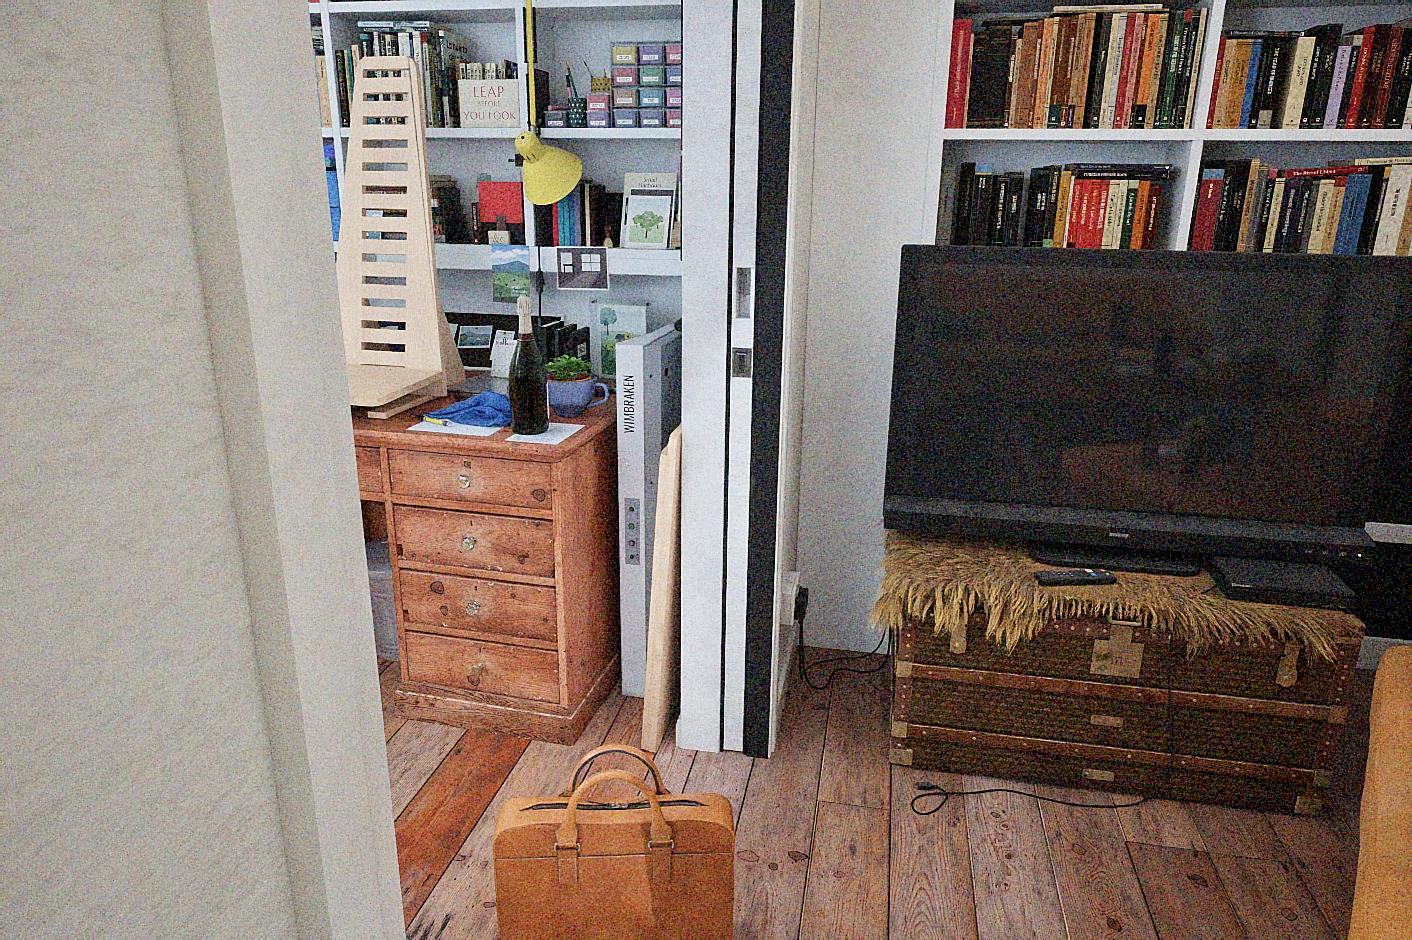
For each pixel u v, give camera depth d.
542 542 2.158
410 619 2.316
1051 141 2.363
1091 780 2.122
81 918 0.274
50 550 0.255
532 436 2.140
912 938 1.716
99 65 0.260
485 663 2.297
